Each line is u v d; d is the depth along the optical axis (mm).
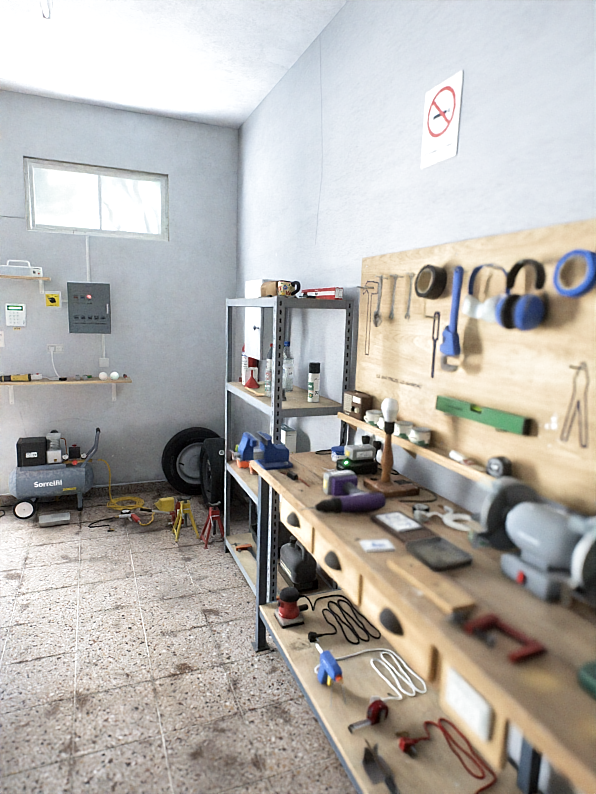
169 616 2618
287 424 3322
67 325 3933
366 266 2259
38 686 2115
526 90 1462
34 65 3170
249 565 2959
